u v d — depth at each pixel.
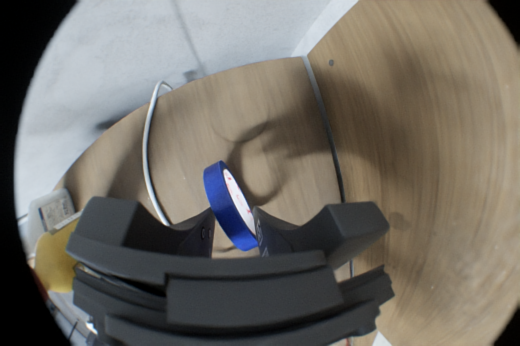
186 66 0.183
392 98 0.108
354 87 0.146
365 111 0.148
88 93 0.078
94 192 0.137
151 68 0.138
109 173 0.146
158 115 0.160
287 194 0.228
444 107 0.065
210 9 0.092
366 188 0.194
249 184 0.211
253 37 0.177
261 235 0.107
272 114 0.202
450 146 0.071
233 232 0.115
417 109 0.089
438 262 0.093
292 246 0.058
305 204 0.239
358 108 0.156
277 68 0.191
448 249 0.082
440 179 0.087
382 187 0.163
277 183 0.221
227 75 0.176
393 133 0.124
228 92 0.181
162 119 0.163
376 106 0.130
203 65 0.205
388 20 0.066
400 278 0.156
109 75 0.089
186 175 0.186
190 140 0.180
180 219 0.192
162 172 0.175
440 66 0.053
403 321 0.143
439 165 0.085
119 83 0.117
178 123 0.171
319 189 0.241
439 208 0.092
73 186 0.114
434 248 0.100
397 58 0.083
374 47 0.096
